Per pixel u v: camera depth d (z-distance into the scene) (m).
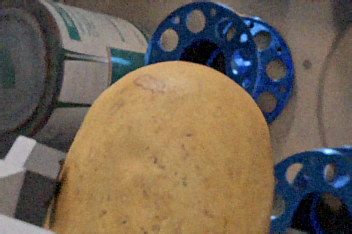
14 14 0.377
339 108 0.371
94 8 0.501
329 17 0.376
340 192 0.310
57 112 0.367
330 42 0.375
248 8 0.412
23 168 0.140
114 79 0.402
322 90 0.378
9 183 0.137
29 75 0.371
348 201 0.307
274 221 0.332
